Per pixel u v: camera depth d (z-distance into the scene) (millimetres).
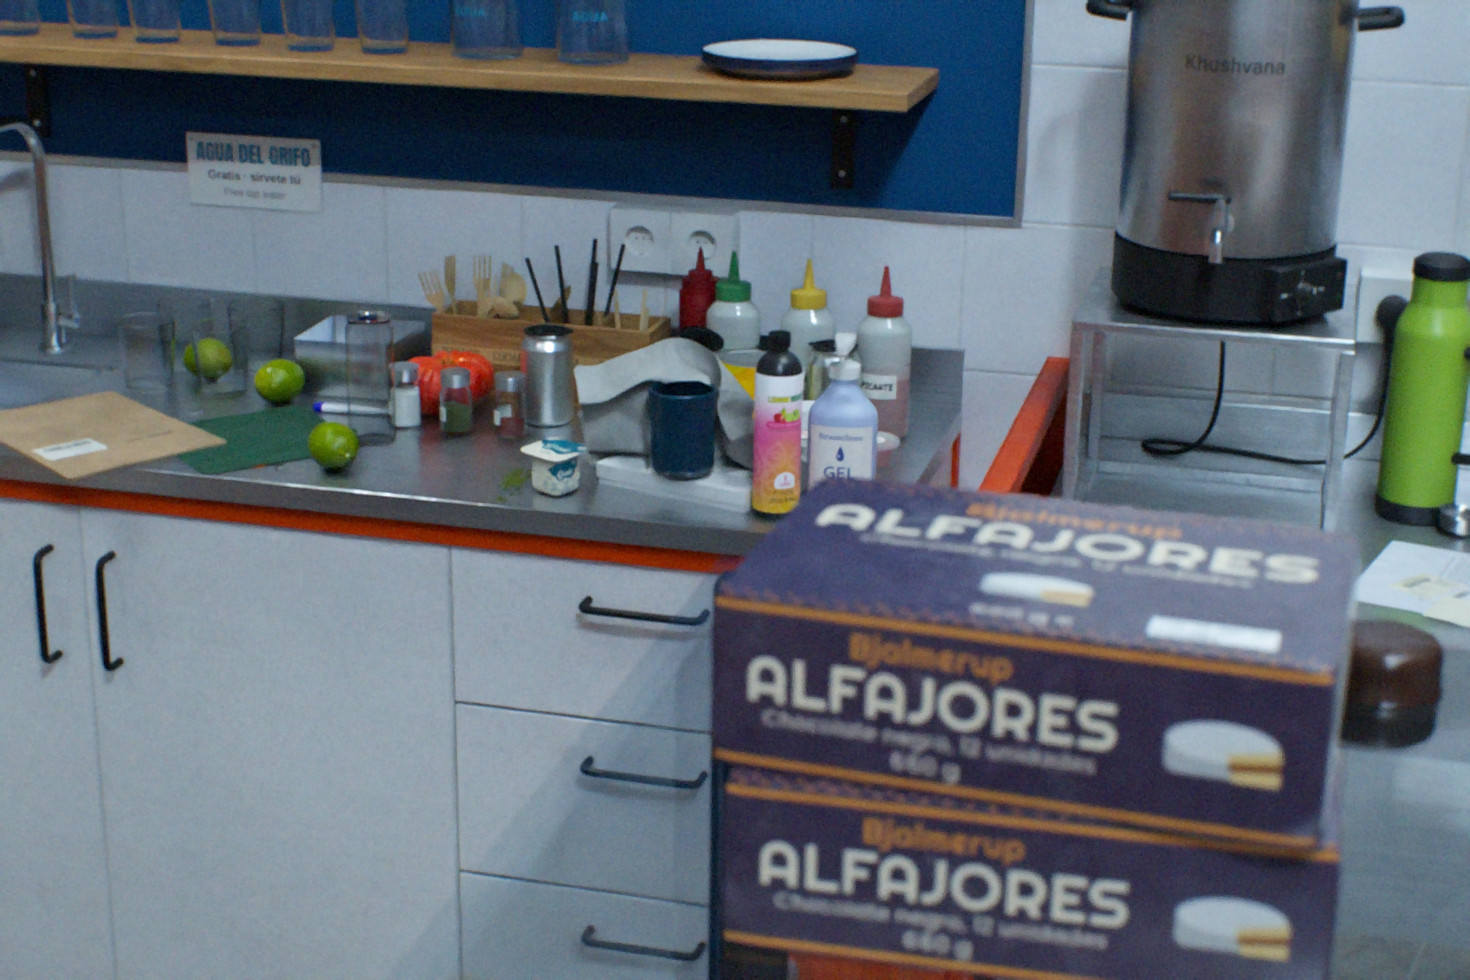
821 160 2938
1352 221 2790
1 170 3249
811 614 856
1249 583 884
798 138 2937
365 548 2669
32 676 2847
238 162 3144
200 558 2731
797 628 859
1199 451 2887
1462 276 2543
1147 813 838
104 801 2877
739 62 2715
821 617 855
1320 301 2459
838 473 2541
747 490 2568
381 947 2836
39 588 2761
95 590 2784
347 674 2728
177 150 3169
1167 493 2724
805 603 856
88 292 3257
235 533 2708
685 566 2559
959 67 2856
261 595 2725
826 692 863
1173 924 851
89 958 2960
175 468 2691
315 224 3149
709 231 2964
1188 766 827
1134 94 2461
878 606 854
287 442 2789
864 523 944
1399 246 2785
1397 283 2760
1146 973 860
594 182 3026
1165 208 2442
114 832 2888
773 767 881
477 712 2698
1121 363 2918
